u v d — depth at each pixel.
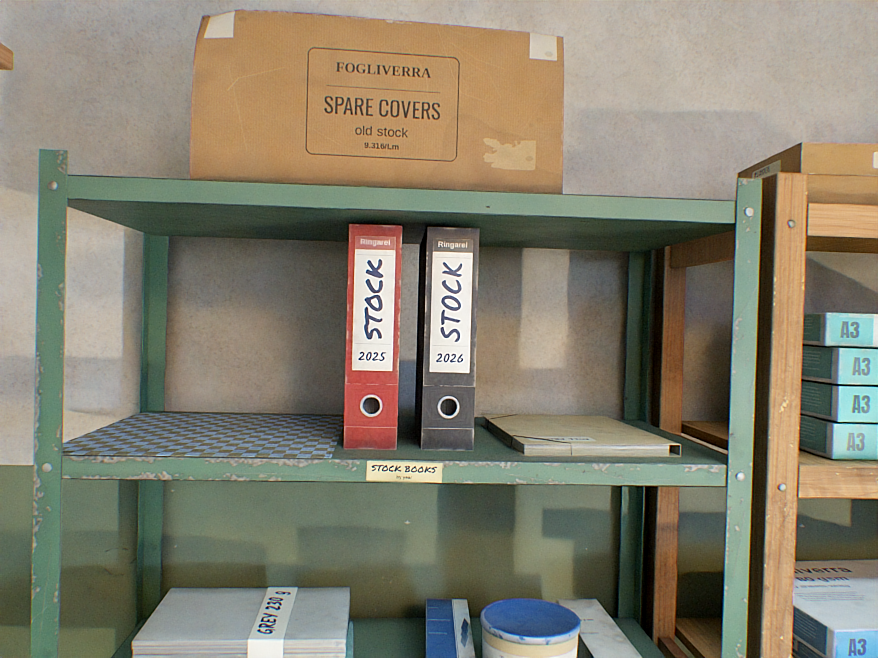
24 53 1.435
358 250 1.082
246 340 1.472
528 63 1.082
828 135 1.545
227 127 1.033
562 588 1.524
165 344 1.438
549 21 1.502
